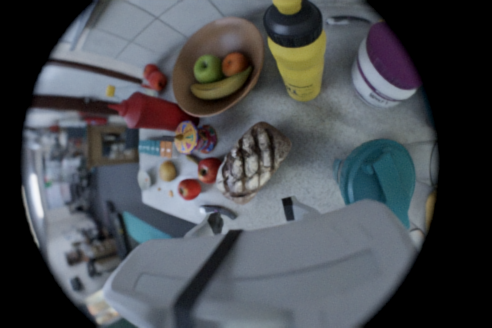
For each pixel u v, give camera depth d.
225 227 0.401
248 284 0.061
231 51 0.330
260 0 0.245
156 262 0.088
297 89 0.223
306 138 0.286
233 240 0.088
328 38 0.231
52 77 0.438
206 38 0.318
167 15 0.281
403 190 0.081
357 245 0.053
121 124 1.780
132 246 2.898
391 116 0.191
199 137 0.344
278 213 0.326
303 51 0.127
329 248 0.060
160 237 2.146
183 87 0.361
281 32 0.111
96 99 0.993
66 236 3.323
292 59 0.140
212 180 0.350
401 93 0.123
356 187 0.119
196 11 0.283
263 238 0.085
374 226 0.056
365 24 0.170
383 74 0.123
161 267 0.083
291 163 0.306
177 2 0.242
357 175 0.118
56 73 0.430
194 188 0.389
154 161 0.540
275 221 0.331
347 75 0.228
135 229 2.623
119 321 0.627
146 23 0.292
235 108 0.359
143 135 0.571
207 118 0.402
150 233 2.302
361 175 0.116
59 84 0.549
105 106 1.092
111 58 0.411
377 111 0.207
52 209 3.778
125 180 2.621
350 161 0.126
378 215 0.060
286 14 0.097
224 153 0.384
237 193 0.274
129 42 0.355
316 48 0.122
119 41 0.334
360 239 0.055
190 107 0.340
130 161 1.845
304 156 0.291
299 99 0.270
